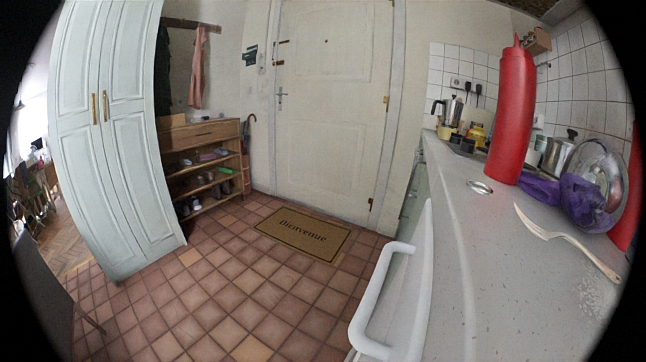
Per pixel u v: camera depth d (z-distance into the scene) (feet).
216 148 5.417
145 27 1.432
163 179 2.847
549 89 1.015
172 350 1.384
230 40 4.465
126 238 2.159
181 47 3.225
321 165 5.020
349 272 3.520
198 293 2.552
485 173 0.598
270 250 3.956
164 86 2.901
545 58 0.897
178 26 2.783
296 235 4.515
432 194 0.621
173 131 3.185
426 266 0.422
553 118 1.043
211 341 1.797
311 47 3.946
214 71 4.490
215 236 4.118
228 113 5.527
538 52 0.983
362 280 3.324
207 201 4.859
